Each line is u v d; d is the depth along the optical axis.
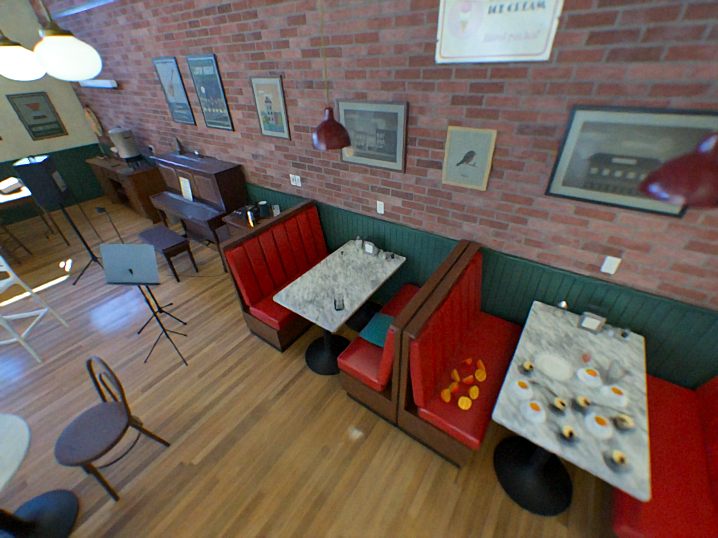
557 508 1.887
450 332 2.123
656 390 2.021
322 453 2.225
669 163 1.148
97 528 1.925
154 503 2.021
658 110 1.525
